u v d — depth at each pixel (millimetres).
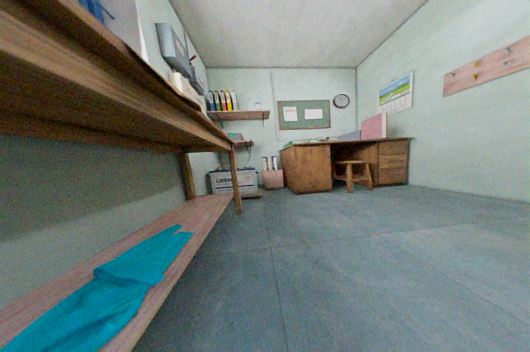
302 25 1115
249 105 1632
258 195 1125
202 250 497
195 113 286
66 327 164
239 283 351
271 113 1670
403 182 1249
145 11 651
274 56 1429
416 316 257
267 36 1194
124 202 441
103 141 365
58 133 283
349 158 1514
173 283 223
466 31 837
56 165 301
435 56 986
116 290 196
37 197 270
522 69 679
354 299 294
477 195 871
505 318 245
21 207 251
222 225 687
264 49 1331
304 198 1054
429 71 1027
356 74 1708
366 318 259
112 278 225
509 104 727
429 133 1071
